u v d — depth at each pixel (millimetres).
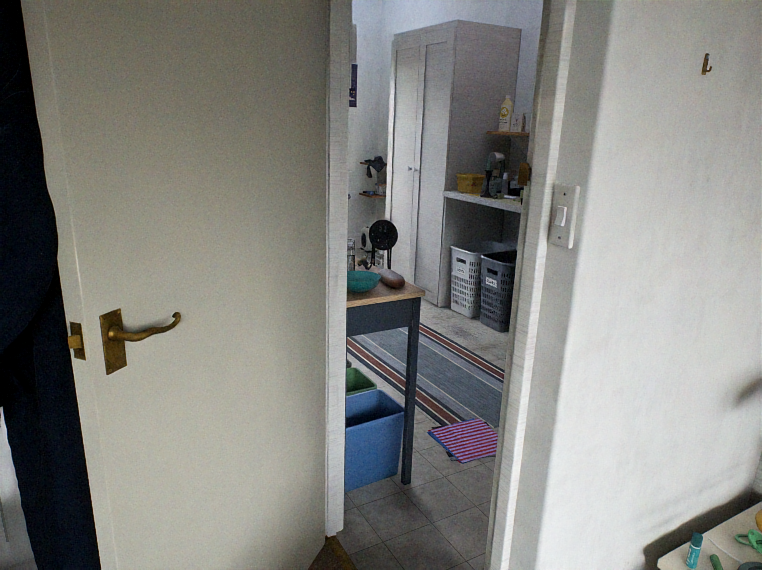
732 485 1189
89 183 793
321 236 1521
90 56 767
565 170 757
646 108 737
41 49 714
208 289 1082
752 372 1094
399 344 3539
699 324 948
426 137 4181
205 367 1105
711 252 907
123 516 944
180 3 913
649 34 703
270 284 1300
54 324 891
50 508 970
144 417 960
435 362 3287
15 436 991
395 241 4595
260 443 1353
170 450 1037
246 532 1345
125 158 848
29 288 787
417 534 1912
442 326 3889
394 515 2001
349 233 6129
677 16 720
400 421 2148
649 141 758
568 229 752
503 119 3992
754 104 856
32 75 730
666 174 795
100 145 802
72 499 972
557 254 787
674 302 893
